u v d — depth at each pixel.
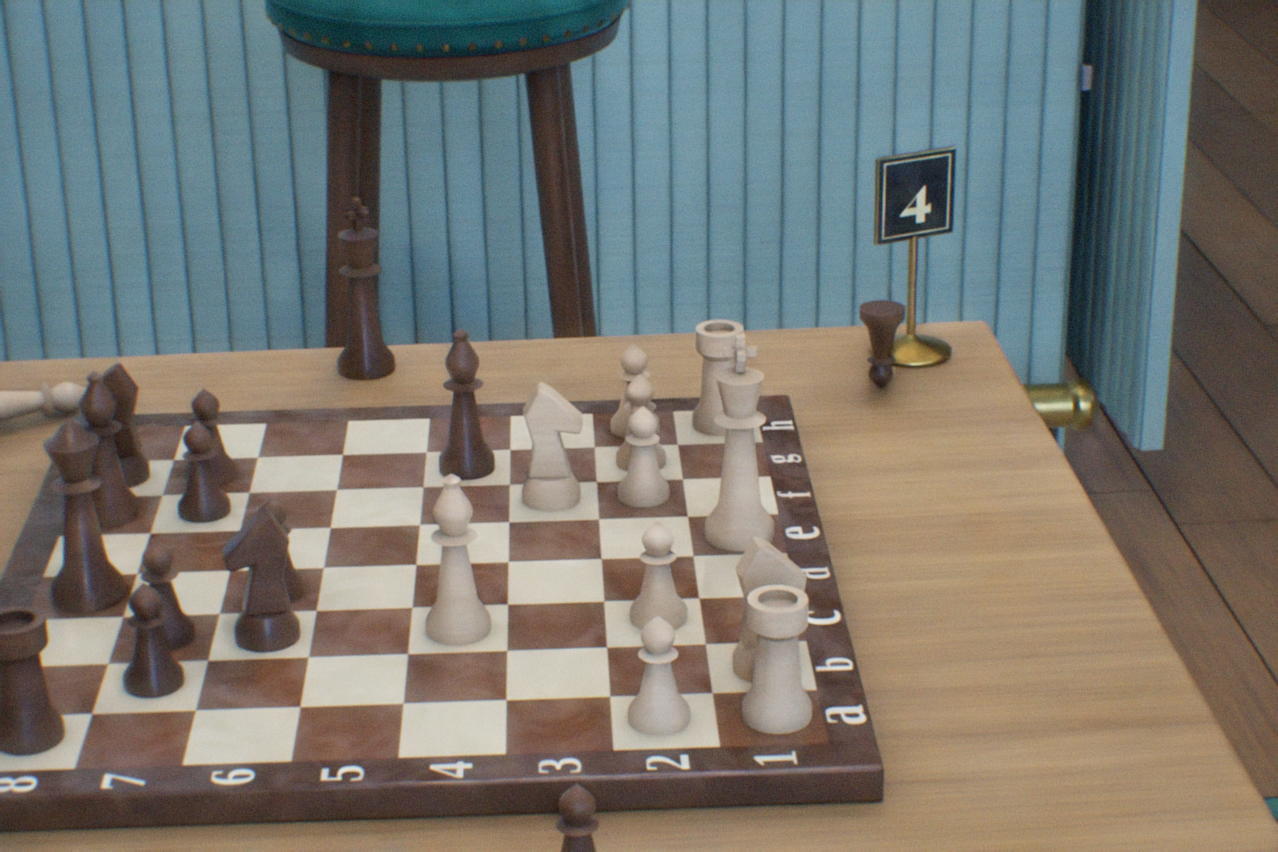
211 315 2.783
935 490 1.218
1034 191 2.800
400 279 2.783
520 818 0.949
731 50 2.707
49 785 0.946
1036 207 2.811
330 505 1.175
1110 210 2.817
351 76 2.227
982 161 2.780
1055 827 0.937
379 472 1.209
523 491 1.172
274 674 1.024
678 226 2.784
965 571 1.136
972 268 2.831
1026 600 1.109
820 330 1.421
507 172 2.743
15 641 0.949
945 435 1.280
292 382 1.361
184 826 0.948
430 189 2.744
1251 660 2.571
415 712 0.993
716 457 1.220
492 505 1.172
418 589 1.093
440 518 1.029
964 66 2.735
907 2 2.701
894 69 2.733
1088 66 2.739
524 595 1.086
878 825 0.941
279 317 2.790
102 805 0.942
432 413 1.277
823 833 0.936
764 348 1.397
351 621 1.066
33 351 2.785
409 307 2.799
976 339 1.405
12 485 1.241
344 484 1.197
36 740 0.966
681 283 2.811
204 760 0.961
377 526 1.153
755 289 2.821
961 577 1.131
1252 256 3.721
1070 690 1.034
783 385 1.346
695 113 2.733
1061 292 2.851
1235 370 3.305
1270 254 3.728
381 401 1.334
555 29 2.177
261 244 2.758
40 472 1.255
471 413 1.195
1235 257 3.718
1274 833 0.931
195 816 0.945
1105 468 3.020
